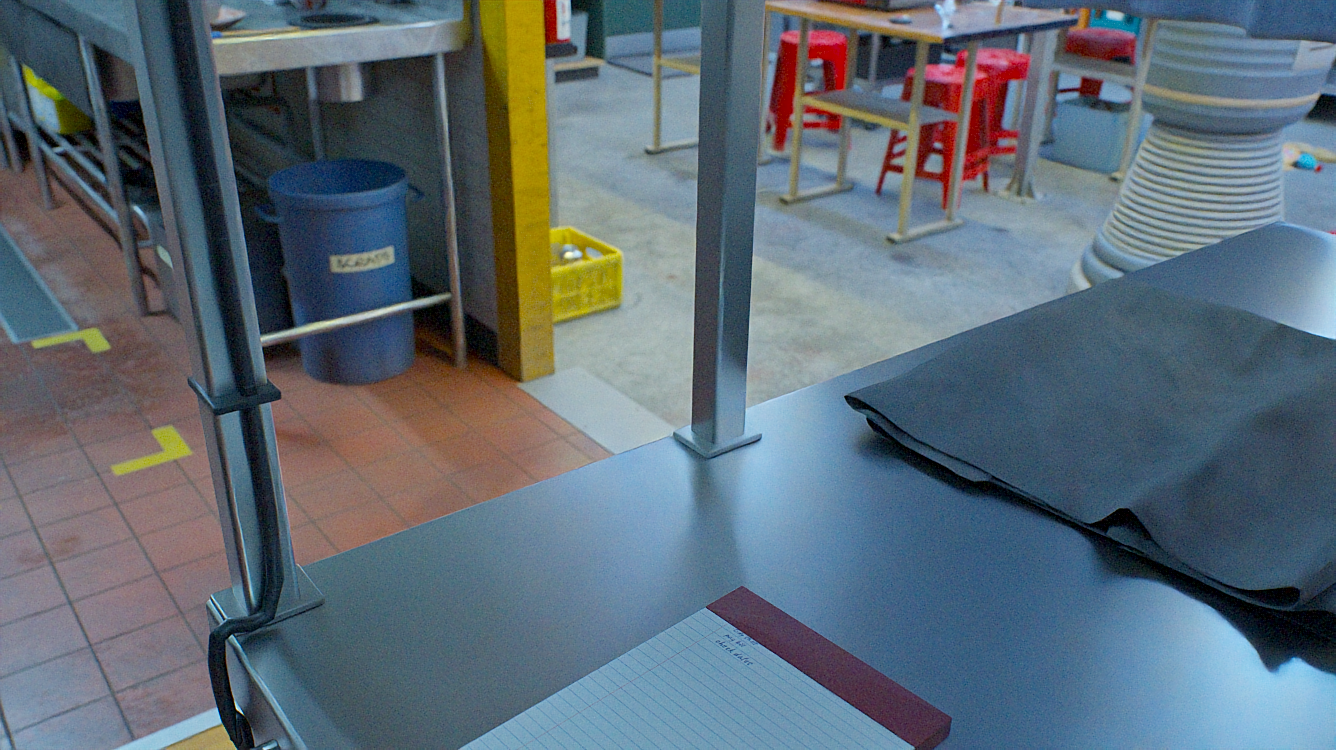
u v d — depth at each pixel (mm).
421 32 2563
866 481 575
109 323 3216
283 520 457
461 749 395
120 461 2537
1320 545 502
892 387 631
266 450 435
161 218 3054
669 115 5588
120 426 2681
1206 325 728
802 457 596
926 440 597
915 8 3831
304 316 2834
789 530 534
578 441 2648
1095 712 428
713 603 470
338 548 2248
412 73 2965
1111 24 6296
